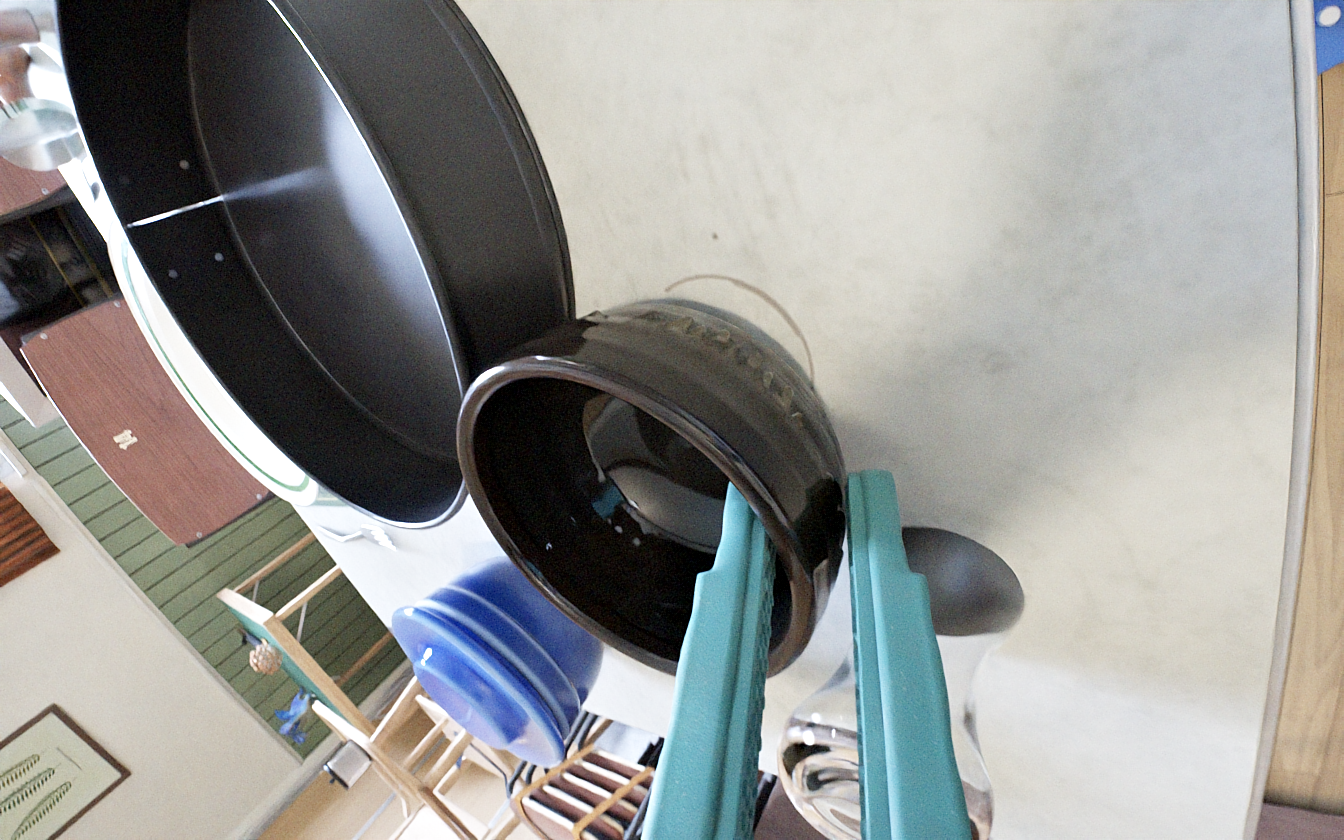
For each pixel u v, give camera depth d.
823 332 0.172
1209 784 0.183
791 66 0.137
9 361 0.878
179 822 2.355
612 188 0.183
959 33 0.116
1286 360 0.114
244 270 0.333
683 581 0.213
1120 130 0.110
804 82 0.137
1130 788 0.204
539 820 1.300
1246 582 0.143
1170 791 0.194
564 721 0.297
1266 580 0.140
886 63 0.126
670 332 0.140
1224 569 0.144
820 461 0.138
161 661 2.388
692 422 0.120
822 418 0.151
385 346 0.304
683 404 0.122
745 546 0.127
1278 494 0.128
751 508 0.137
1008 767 0.234
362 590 0.644
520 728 0.297
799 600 0.132
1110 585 0.165
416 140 0.154
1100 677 0.185
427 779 1.483
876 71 0.128
